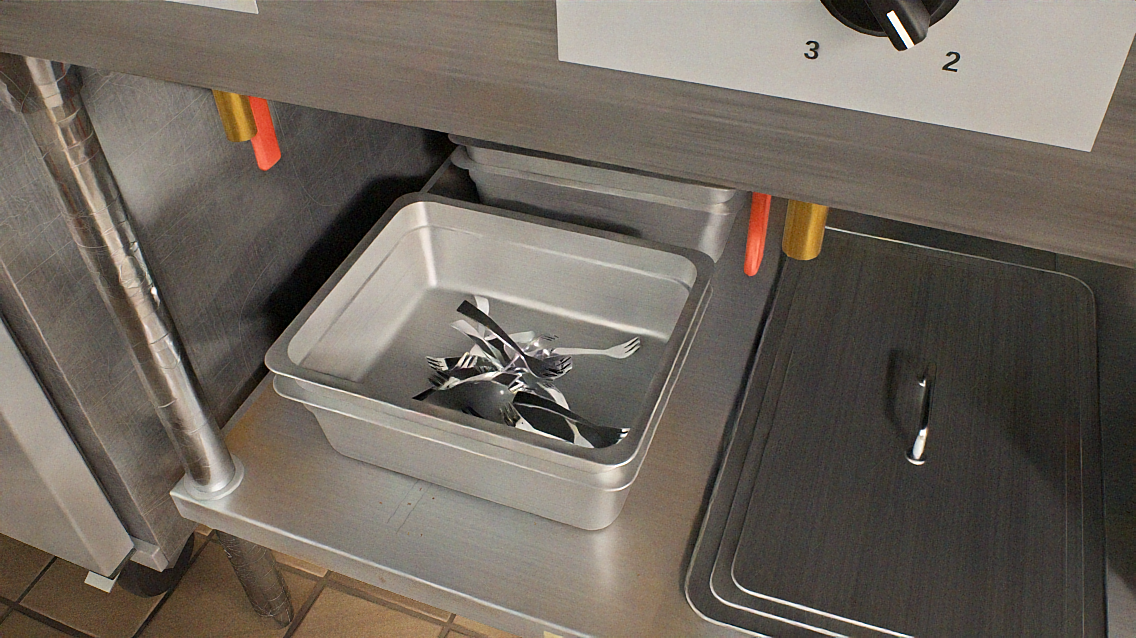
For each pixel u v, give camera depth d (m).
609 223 1.047
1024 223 0.356
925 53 0.327
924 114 0.342
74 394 0.762
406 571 0.791
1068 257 1.060
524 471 0.766
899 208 0.372
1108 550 0.784
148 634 1.027
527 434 0.727
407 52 0.409
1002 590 0.749
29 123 0.589
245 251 0.932
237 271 0.928
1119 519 0.806
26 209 0.676
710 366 0.953
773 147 0.375
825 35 0.336
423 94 0.422
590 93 0.390
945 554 0.775
